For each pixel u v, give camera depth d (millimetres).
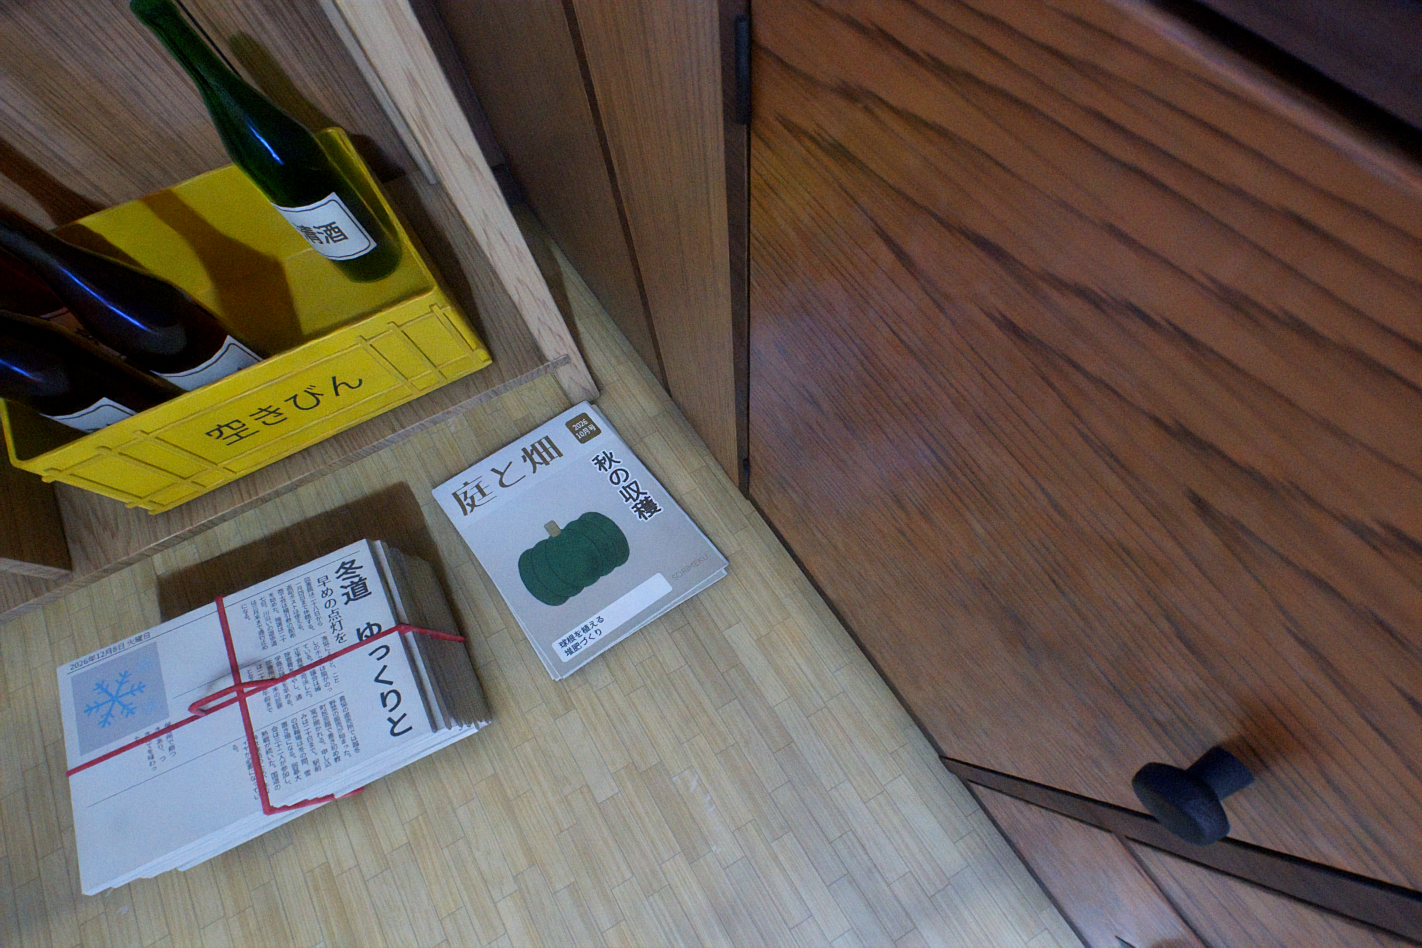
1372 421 120
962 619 363
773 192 273
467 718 610
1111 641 241
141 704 553
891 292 237
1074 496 211
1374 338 112
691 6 246
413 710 543
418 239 747
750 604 704
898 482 332
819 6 185
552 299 620
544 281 594
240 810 516
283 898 605
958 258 195
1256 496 151
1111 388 171
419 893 603
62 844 631
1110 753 295
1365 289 109
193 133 692
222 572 742
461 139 437
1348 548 138
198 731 543
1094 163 139
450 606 716
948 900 586
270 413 598
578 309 881
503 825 624
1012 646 323
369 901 602
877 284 242
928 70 164
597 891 598
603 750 649
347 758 529
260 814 519
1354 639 150
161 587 737
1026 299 180
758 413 492
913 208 200
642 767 641
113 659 570
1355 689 157
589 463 767
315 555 746
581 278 904
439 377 669
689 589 699
